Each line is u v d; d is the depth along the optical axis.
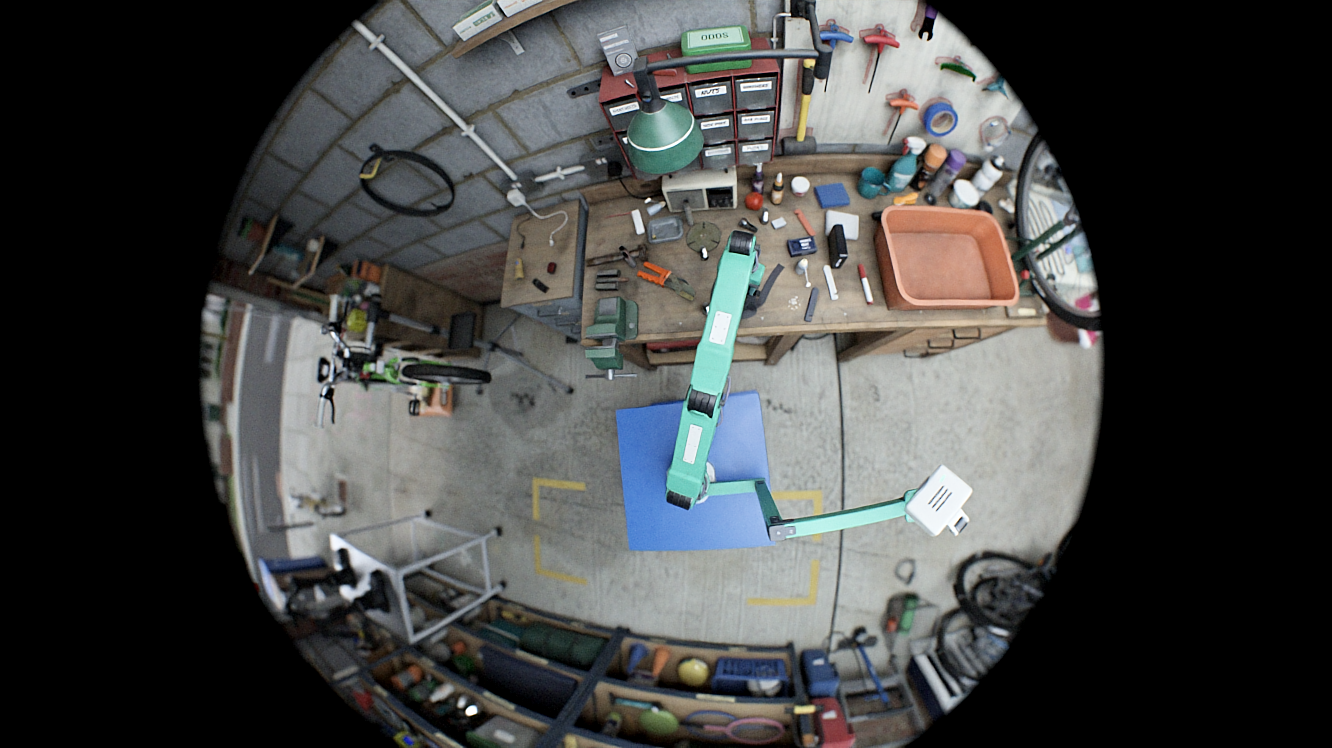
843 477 1.583
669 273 1.056
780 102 0.701
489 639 1.473
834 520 0.512
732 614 1.609
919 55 0.428
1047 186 0.599
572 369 2.119
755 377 1.801
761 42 0.528
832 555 1.525
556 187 1.121
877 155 0.846
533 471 2.085
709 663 1.496
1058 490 1.082
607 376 1.003
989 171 0.648
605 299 1.022
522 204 1.129
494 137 0.838
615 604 1.796
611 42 0.521
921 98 0.553
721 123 0.668
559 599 1.896
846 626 1.413
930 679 0.914
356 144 0.704
